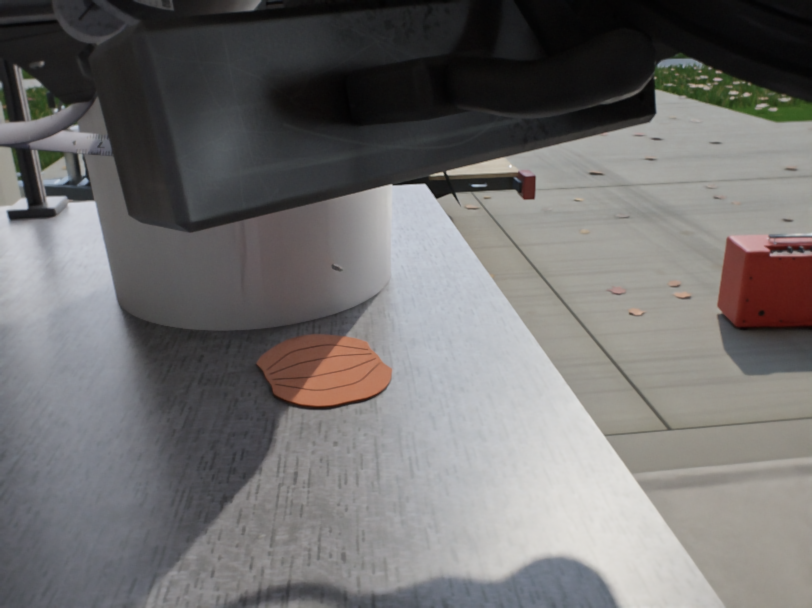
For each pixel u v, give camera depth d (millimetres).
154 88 90
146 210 103
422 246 849
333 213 640
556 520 408
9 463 468
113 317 678
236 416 515
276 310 646
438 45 110
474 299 701
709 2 106
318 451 474
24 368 588
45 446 485
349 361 583
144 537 402
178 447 481
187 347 617
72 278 775
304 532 403
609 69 70
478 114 116
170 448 480
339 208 642
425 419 507
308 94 100
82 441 490
